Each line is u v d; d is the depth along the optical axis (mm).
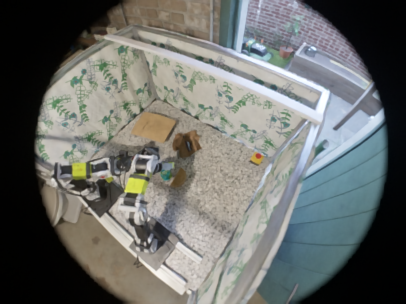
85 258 1367
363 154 640
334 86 2553
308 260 651
